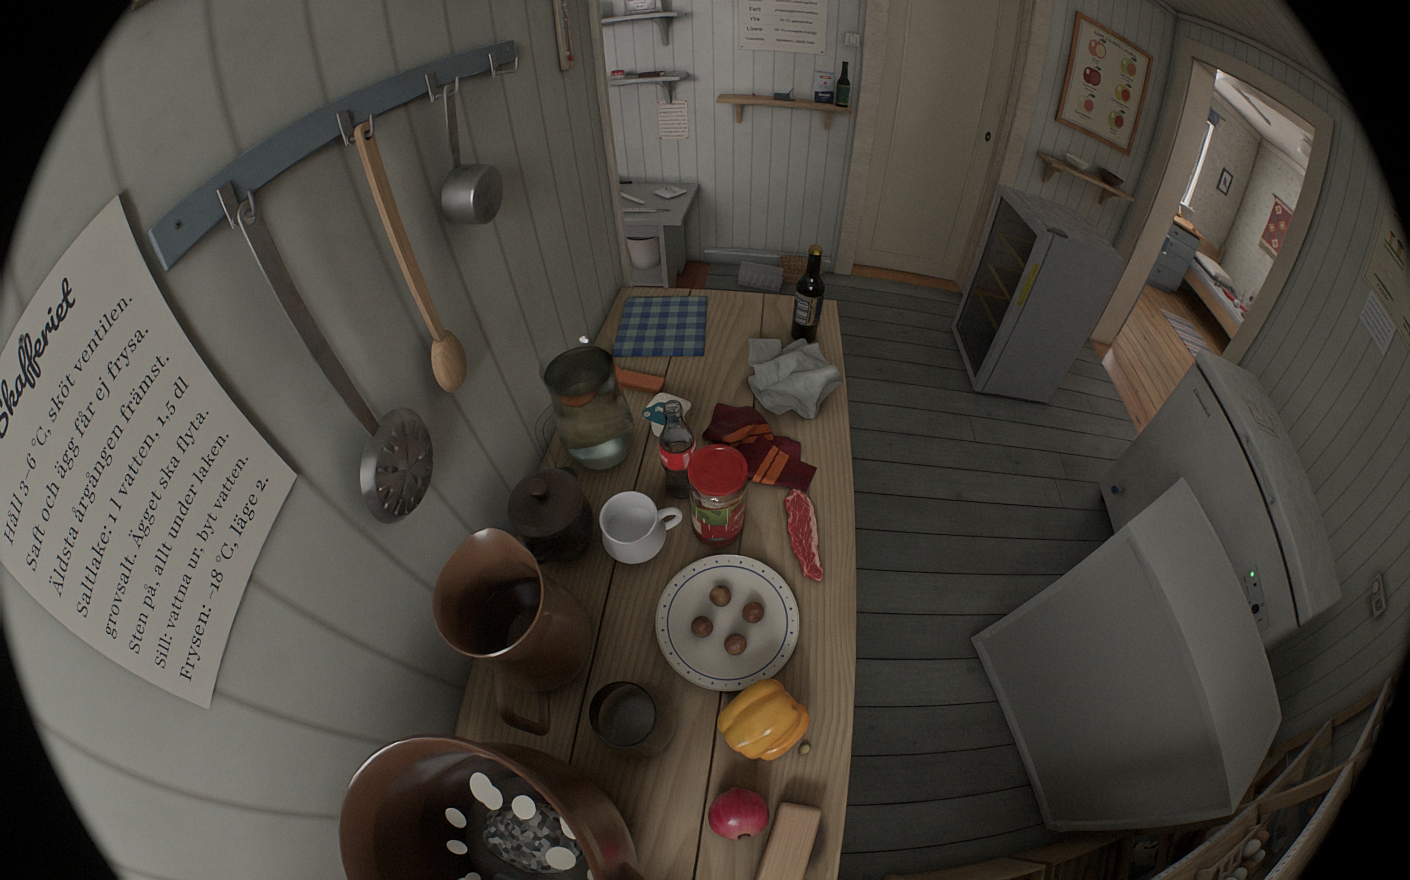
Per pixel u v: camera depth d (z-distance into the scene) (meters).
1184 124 0.943
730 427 0.721
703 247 2.506
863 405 1.858
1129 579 0.650
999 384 1.830
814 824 0.372
